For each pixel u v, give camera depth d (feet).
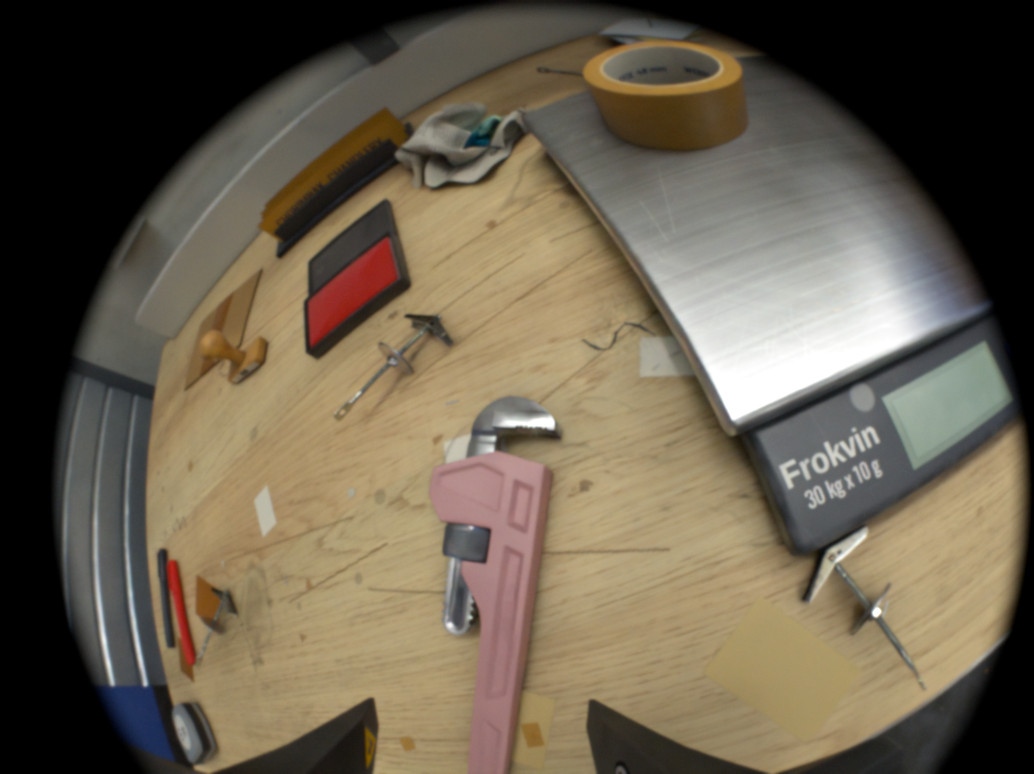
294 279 1.320
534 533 0.758
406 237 1.115
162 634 1.421
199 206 1.333
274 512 1.121
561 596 0.791
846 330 0.521
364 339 1.087
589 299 0.865
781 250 0.573
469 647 0.838
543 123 0.810
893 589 0.571
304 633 1.012
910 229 0.472
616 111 0.626
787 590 0.651
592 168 0.730
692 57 0.552
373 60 0.972
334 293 1.119
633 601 0.744
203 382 1.497
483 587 0.765
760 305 0.578
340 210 1.313
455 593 0.794
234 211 1.385
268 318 1.337
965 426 0.456
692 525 0.729
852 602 0.600
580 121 0.771
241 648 1.122
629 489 0.778
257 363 1.255
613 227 0.691
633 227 0.674
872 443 0.533
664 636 0.715
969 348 0.457
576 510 0.807
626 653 0.732
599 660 0.747
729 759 0.628
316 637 0.993
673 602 0.719
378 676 0.907
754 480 0.701
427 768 0.829
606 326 0.842
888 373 0.531
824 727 0.573
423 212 1.114
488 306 0.953
